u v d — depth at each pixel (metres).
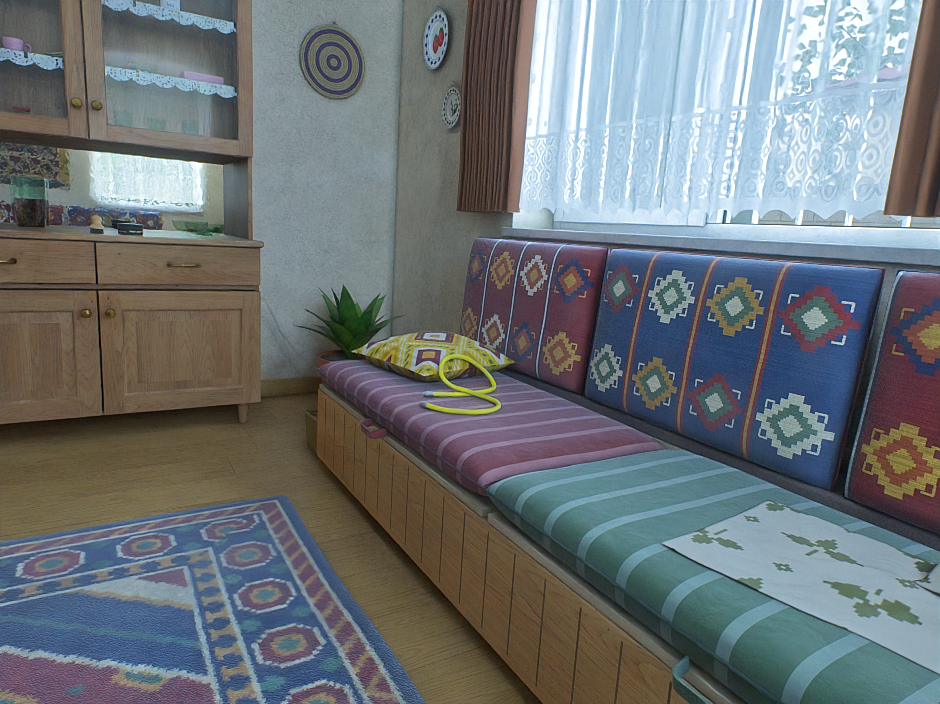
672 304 1.537
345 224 3.194
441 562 1.464
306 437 2.603
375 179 3.229
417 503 1.562
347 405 1.978
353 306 2.804
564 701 1.088
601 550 0.998
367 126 3.156
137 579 1.531
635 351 1.628
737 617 0.820
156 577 1.543
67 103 2.269
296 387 3.221
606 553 0.989
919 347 1.091
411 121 3.104
